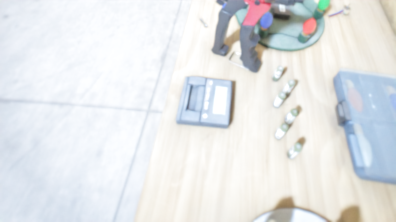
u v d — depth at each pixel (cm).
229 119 53.8
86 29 151.1
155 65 141.4
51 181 104.8
